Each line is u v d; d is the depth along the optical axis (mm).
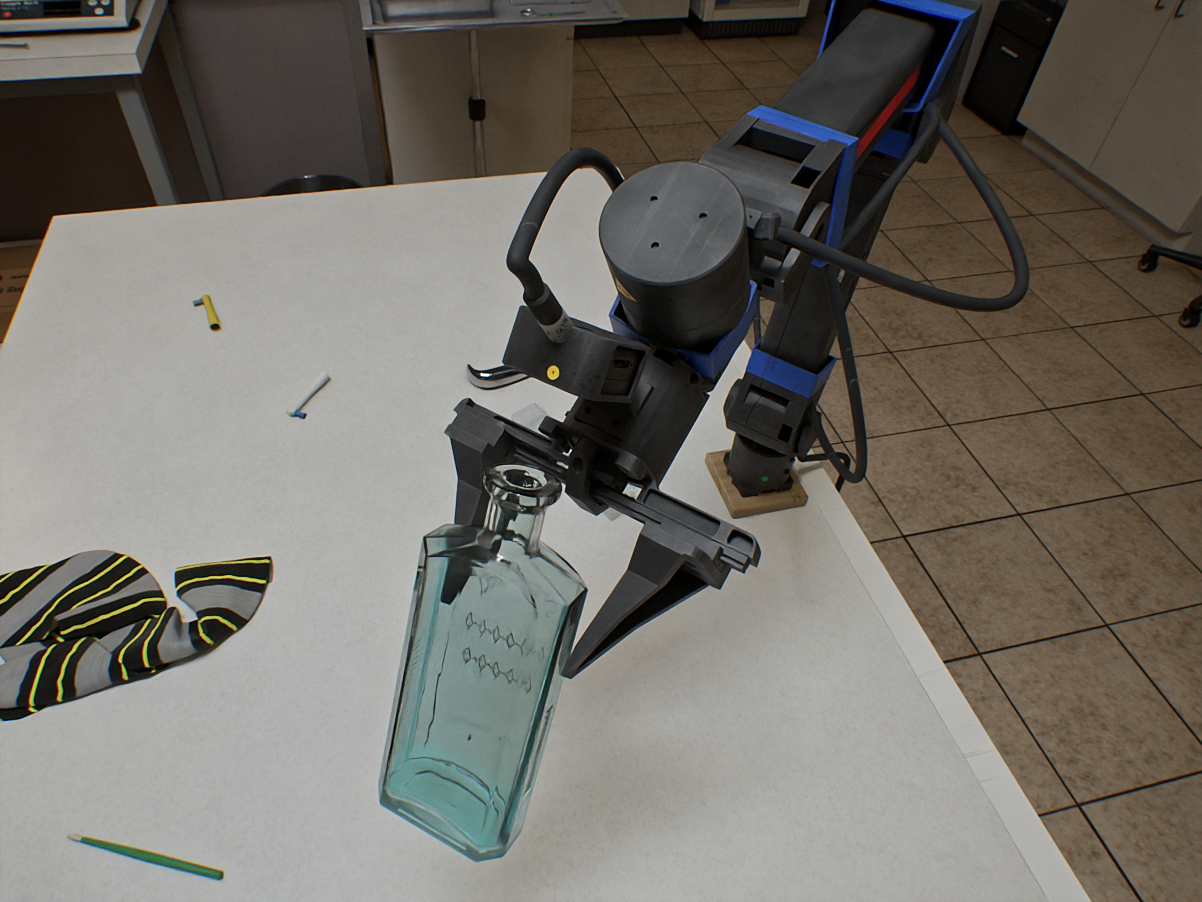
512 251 271
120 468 808
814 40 4120
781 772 612
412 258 1091
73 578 709
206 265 1065
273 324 980
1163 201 2688
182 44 2006
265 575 713
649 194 342
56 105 2036
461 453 395
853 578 743
